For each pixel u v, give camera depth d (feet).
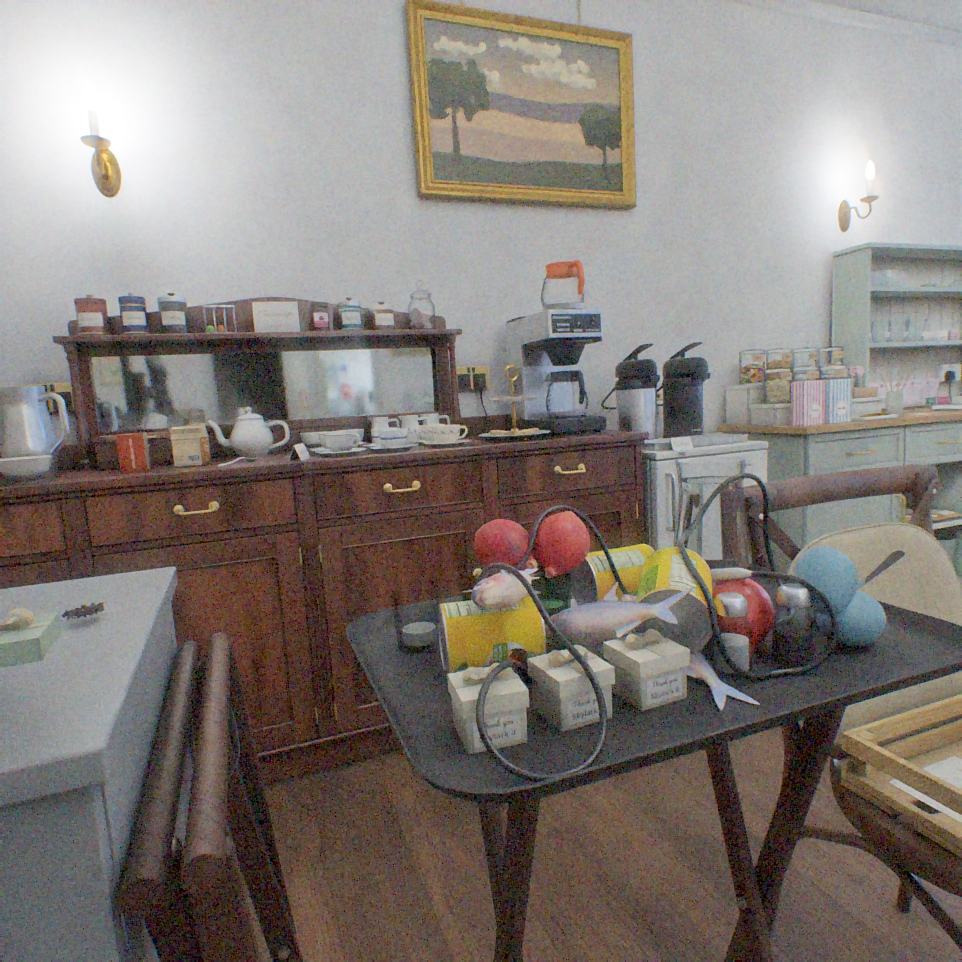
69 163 6.382
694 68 8.799
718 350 9.440
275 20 6.903
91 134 6.041
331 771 6.180
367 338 7.180
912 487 3.832
